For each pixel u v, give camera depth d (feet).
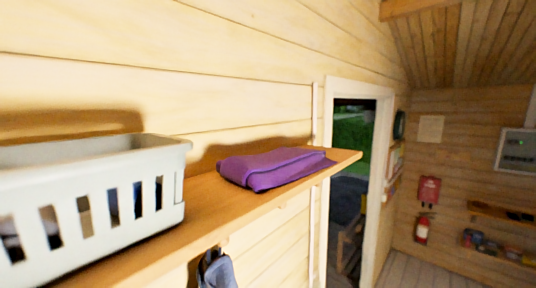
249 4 1.503
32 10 0.763
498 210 6.253
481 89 6.280
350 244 9.295
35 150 0.754
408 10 3.369
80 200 0.845
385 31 4.088
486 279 7.041
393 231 8.792
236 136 1.579
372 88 3.814
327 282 7.343
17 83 0.760
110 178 0.560
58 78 0.836
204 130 1.373
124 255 0.627
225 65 1.419
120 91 0.997
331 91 2.581
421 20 3.947
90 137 0.887
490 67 5.177
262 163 1.248
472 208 6.404
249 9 1.509
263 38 1.651
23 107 0.779
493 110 6.195
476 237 6.781
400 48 4.981
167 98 1.164
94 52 0.906
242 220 0.837
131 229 0.641
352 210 12.273
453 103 6.767
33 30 0.771
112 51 0.952
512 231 6.404
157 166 0.649
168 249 0.649
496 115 6.173
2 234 0.493
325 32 2.362
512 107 5.933
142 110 1.078
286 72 1.928
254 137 1.727
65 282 0.534
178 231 0.742
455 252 7.484
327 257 8.541
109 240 0.601
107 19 0.924
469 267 7.292
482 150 6.515
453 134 6.921
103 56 0.931
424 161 7.600
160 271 0.606
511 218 5.753
